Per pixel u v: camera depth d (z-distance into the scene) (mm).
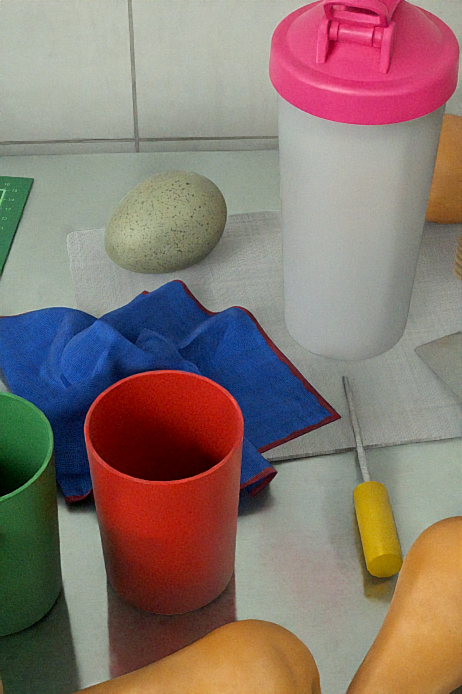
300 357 824
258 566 717
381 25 680
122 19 925
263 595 703
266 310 854
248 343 826
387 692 625
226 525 667
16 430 676
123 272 880
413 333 839
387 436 778
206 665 601
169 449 707
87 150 993
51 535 664
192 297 850
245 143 994
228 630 614
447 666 631
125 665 673
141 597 686
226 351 821
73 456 752
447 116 889
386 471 763
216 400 673
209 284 871
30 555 653
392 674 628
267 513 742
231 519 670
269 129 987
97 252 894
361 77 691
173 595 681
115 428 682
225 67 952
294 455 769
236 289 868
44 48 937
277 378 809
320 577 712
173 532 647
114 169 963
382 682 627
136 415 687
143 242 840
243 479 742
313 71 698
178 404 687
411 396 801
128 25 928
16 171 962
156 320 814
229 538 678
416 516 741
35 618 686
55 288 873
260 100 970
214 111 975
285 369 814
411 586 646
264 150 980
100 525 676
